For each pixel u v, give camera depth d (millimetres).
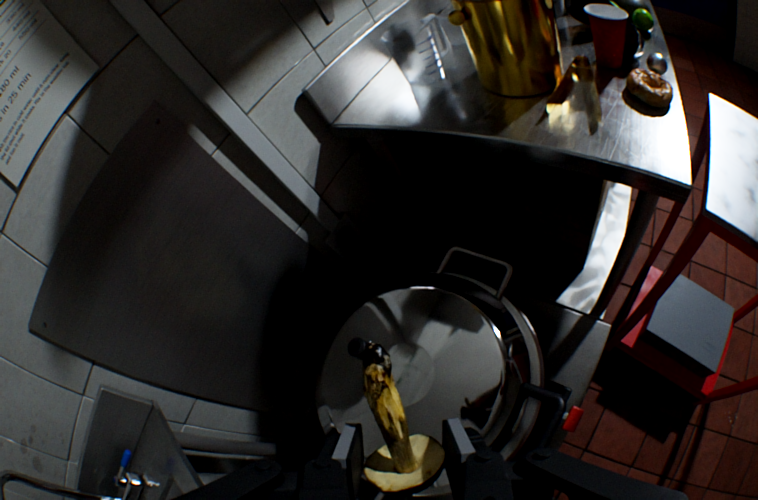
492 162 1208
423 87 557
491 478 70
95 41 238
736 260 714
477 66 448
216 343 570
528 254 964
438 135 483
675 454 568
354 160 737
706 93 1055
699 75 1123
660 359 674
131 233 390
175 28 332
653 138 303
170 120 388
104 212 345
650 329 662
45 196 258
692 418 595
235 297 584
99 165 322
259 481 71
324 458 90
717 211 245
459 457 90
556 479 63
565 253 853
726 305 539
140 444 419
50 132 237
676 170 270
